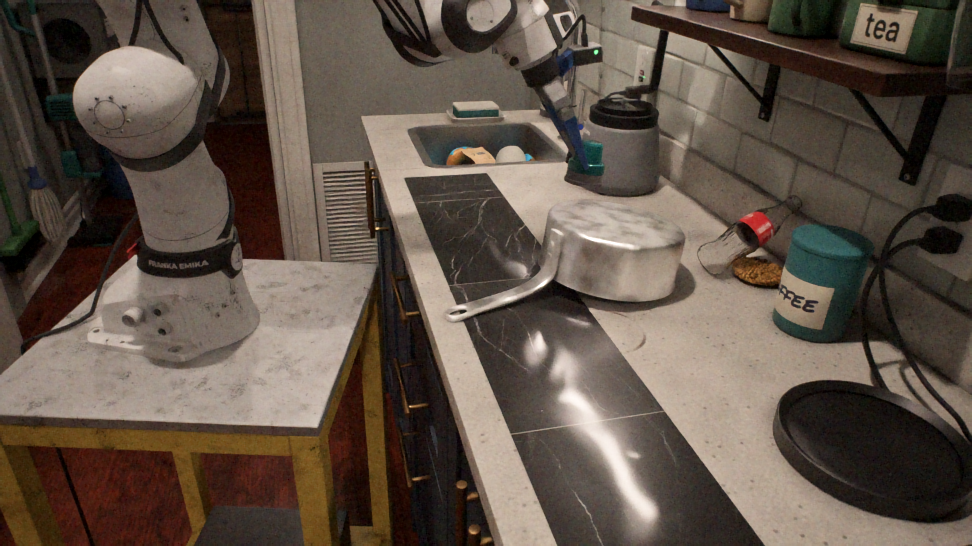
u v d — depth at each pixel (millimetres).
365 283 1083
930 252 751
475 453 662
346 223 2326
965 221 734
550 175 1395
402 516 1736
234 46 4732
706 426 707
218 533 1277
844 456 649
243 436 789
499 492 618
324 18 2005
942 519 604
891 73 615
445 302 921
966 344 767
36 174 2734
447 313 880
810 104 989
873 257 899
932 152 801
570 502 607
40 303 2618
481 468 644
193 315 875
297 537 1274
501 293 921
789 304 857
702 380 779
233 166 4092
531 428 694
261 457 1910
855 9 712
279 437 788
